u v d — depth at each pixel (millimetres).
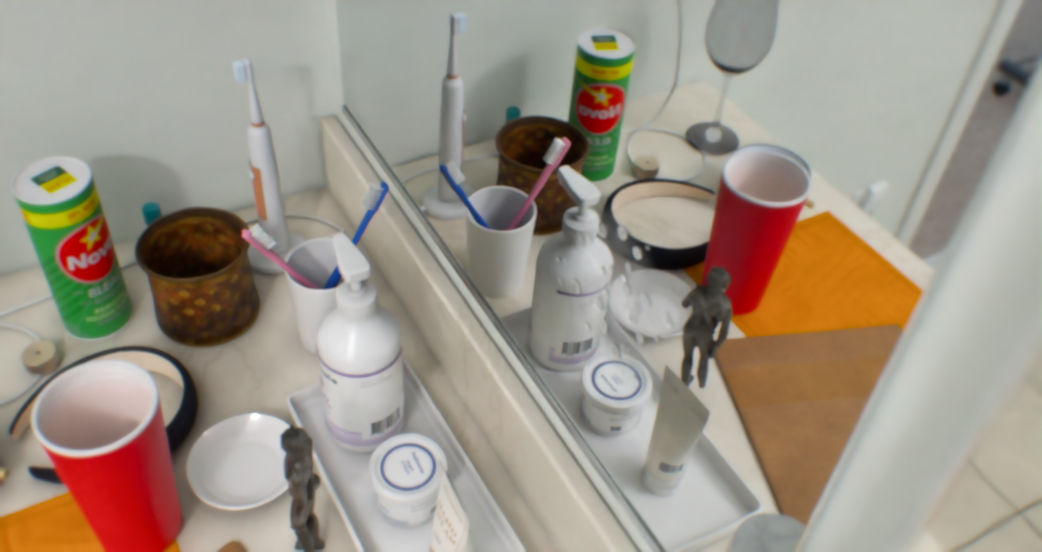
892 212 391
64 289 909
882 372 423
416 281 943
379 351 792
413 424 901
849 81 390
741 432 537
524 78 641
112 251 923
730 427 545
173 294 913
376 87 920
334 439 873
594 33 548
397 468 808
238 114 1035
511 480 867
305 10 996
